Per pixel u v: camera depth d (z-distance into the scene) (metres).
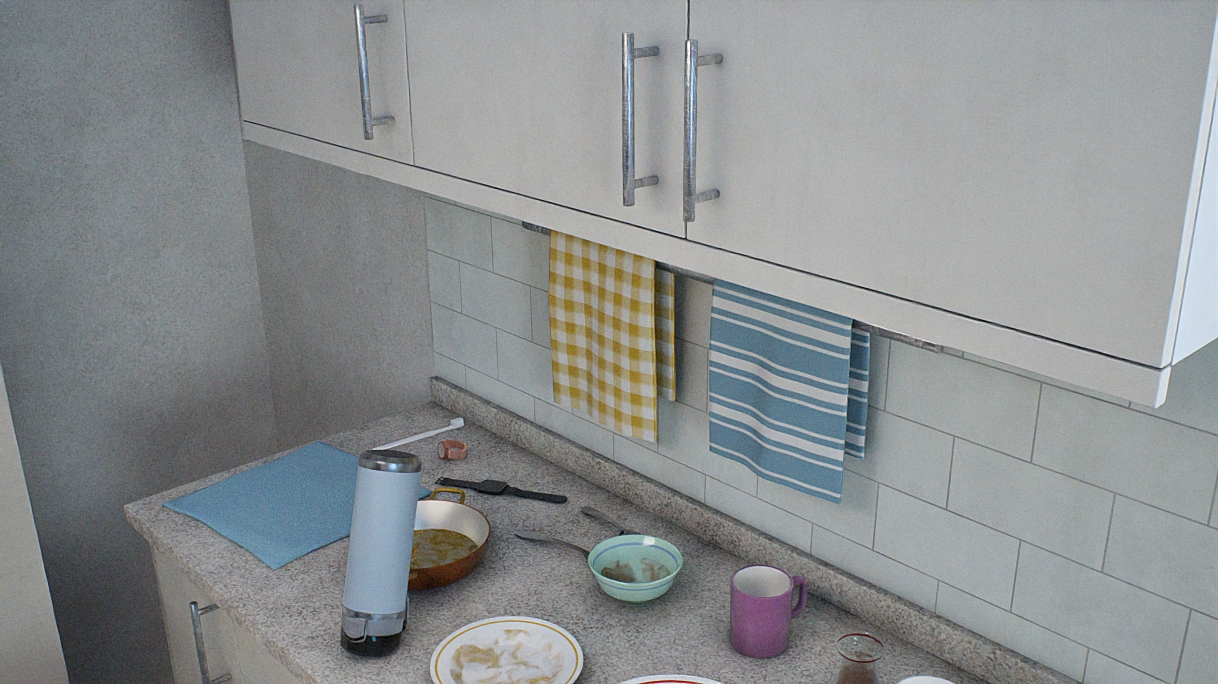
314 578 1.676
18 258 2.367
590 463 1.930
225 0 2.521
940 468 1.429
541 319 1.953
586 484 1.937
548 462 2.013
